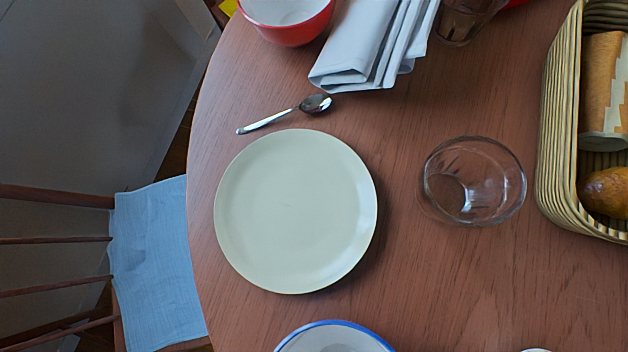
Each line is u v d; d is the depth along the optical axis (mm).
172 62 1030
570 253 285
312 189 333
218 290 322
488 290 286
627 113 262
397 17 282
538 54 346
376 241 313
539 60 343
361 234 303
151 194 687
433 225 310
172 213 667
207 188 358
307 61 388
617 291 272
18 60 615
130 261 640
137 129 965
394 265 304
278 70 390
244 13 327
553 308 275
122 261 637
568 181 238
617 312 267
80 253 987
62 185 778
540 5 363
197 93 1304
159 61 973
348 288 305
